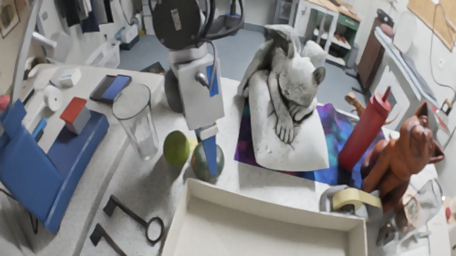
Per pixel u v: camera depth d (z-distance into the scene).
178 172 0.375
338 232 0.296
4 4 0.898
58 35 0.246
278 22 2.391
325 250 0.279
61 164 0.309
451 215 0.327
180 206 0.284
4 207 0.195
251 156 0.403
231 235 0.303
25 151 0.180
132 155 0.393
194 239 0.296
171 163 0.349
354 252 0.252
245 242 0.296
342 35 2.458
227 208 0.332
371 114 0.282
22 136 0.172
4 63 1.290
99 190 0.338
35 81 0.607
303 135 0.343
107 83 0.547
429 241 0.220
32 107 0.479
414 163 0.199
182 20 0.179
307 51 0.378
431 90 0.755
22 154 0.173
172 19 0.177
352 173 0.378
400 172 0.246
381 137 0.450
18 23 1.405
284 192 0.356
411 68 0.899
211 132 0.271
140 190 0.346
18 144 0.163
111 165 0.377
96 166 0.367
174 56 0.249
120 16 2.524
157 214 0.321
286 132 0.339
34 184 0.202
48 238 0.244
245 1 2.676
